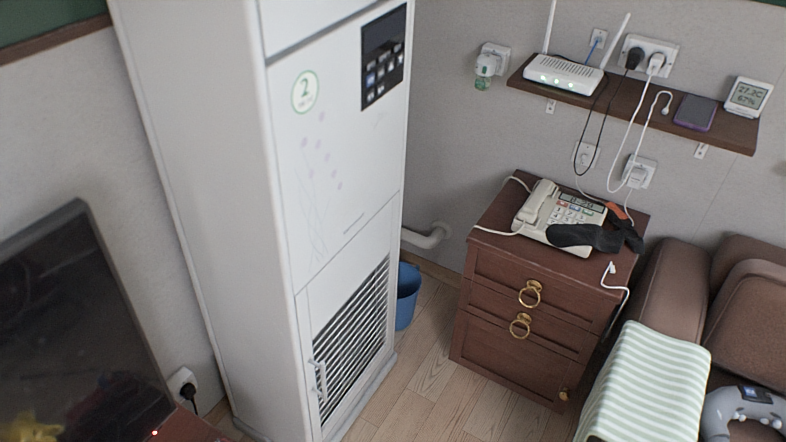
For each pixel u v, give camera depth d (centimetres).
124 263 112.9
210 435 115.9
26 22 78.6
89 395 90.2
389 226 137.4
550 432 168.8
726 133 116.9
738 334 127.6
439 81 165.7
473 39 152.2
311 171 95.4
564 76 127.7
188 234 111.0
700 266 141.6
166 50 81.1
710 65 125.4
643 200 153.2
